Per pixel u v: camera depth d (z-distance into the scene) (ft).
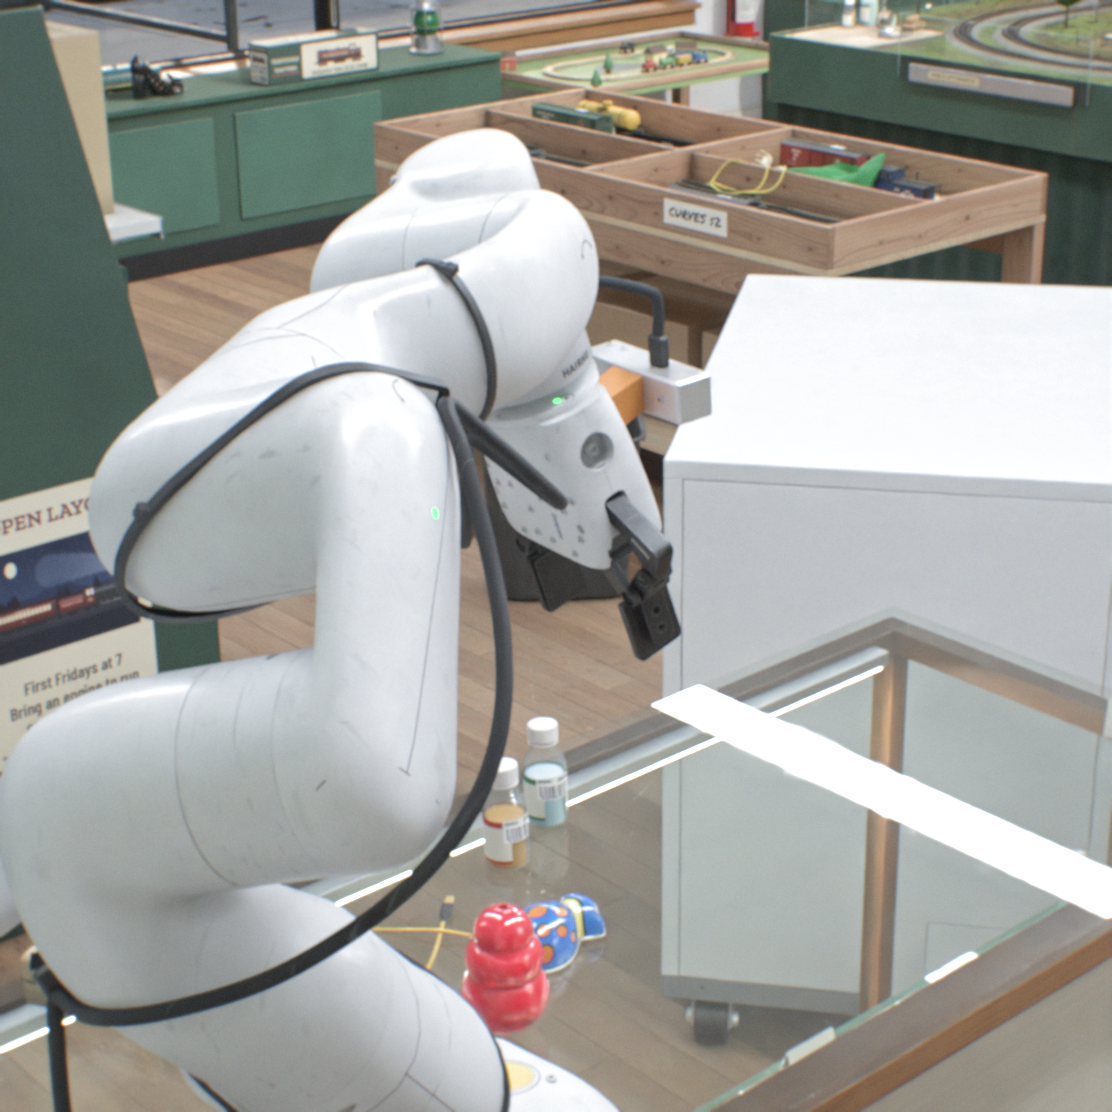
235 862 2.605
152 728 2.621
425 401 2.800
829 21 30.873
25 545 11.171
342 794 2.509
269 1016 2.714
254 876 2.629
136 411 11.396
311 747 2.512
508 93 29.077
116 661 11.740
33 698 11.455
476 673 14.830
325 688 2.529
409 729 2.575
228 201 24.964
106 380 11.225
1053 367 10.799
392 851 2.568
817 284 12.288
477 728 14.064
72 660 11.551
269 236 25.436
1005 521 9.428
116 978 2.665
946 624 9.654
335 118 25.607
